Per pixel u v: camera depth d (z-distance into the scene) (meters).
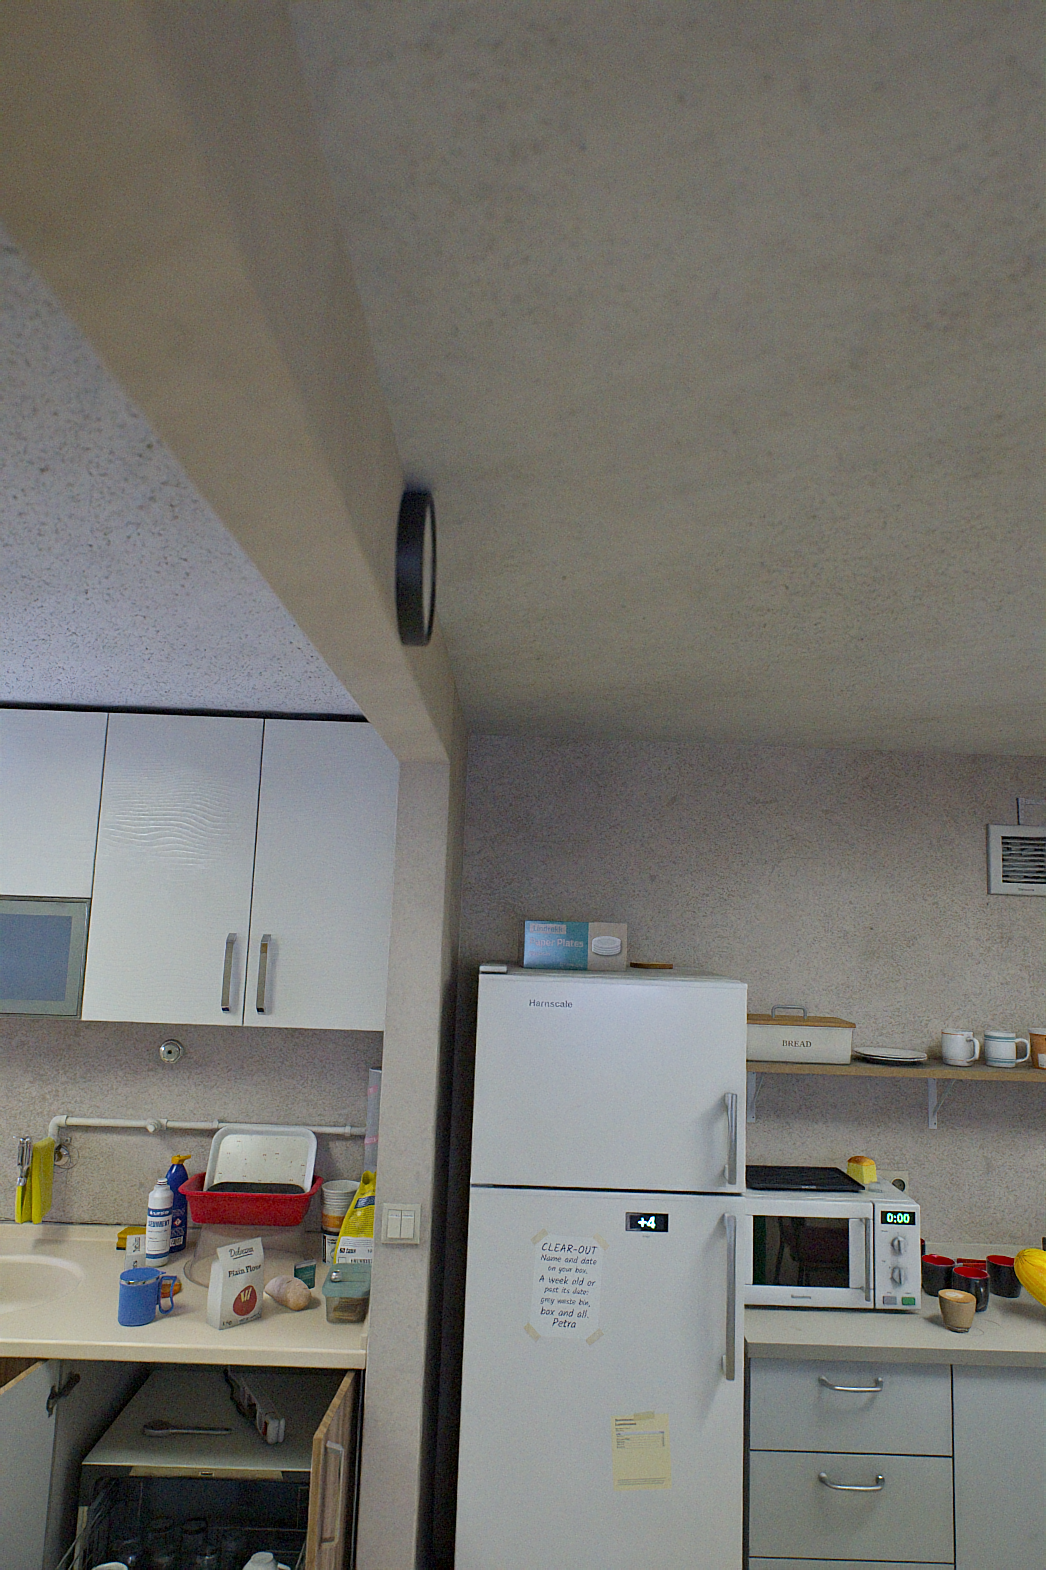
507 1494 2.139
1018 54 0.622
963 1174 2.907
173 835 2.732
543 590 1.678
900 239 0.792
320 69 0.652
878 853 3.022
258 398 0.678
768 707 2.518
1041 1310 2.510
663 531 1.404
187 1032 2.929
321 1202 2.724
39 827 2.730
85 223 0.509
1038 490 1.231
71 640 2.115
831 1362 2.276
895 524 1.351
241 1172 2.803
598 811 3.027
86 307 0.581
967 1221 2.890
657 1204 2.219
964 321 0.896
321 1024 2.673
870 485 1.234
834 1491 2.241
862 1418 2.261
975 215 0.763
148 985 2.680
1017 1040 2.800
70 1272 2.632
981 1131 2.923
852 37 0.614
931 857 3.023
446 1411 2.807
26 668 2.389
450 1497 2.778
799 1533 2.229
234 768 2.758
